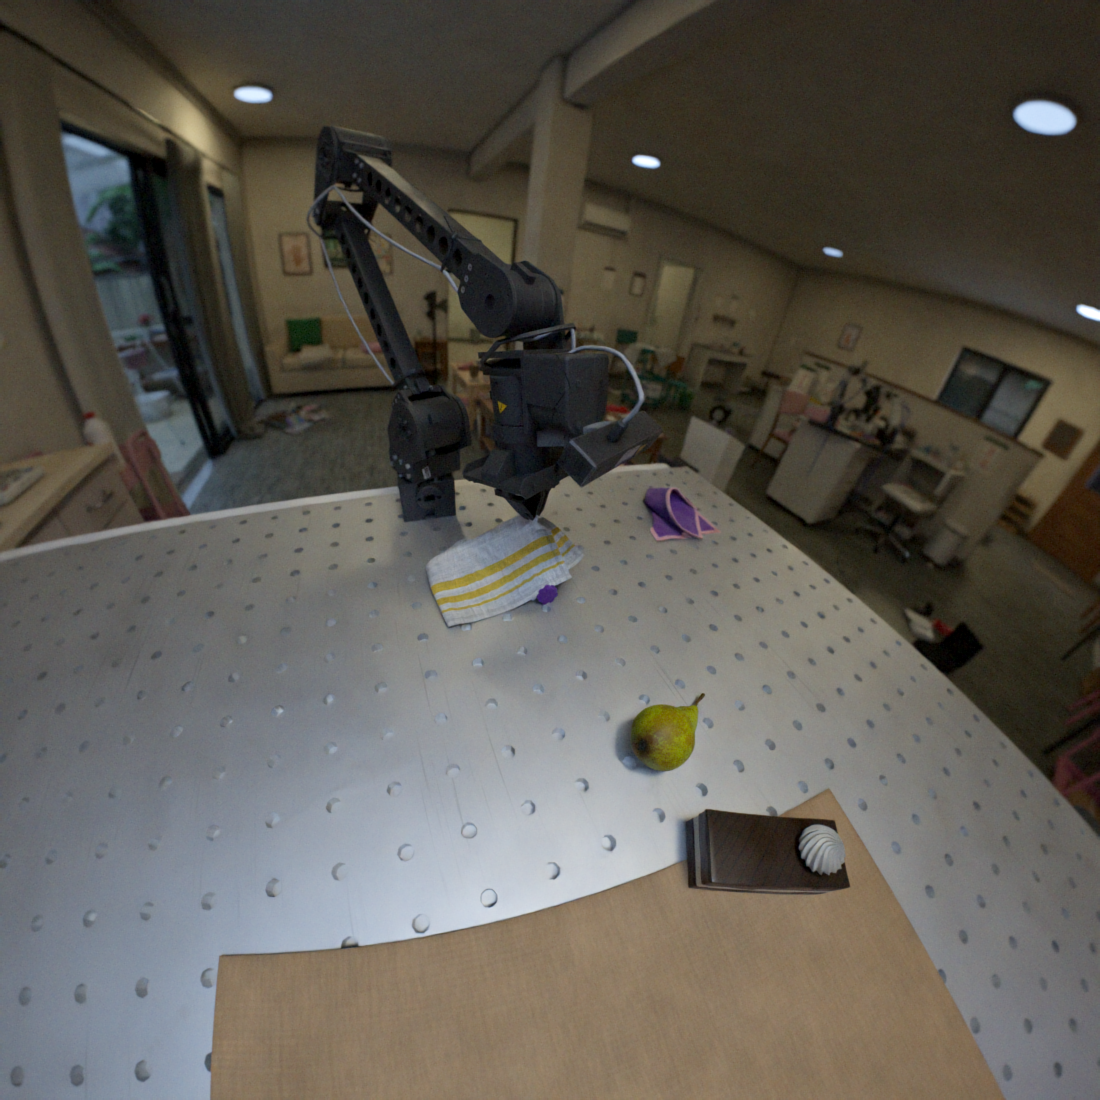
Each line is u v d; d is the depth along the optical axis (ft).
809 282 19.223
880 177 6.163
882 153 5.179
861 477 10.609
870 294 16.227
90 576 1.198
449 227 0.934
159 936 0.484
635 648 1.359
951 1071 0.345
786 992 0.557
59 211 2.317
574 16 3.695
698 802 0.934
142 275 12.531
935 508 7.389
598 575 1.667
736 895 0.735
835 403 7.149
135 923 0.483
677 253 16.458
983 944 0.558
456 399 1.577
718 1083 0.428
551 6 3.501
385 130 8.651
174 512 4.163
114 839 0.593
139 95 3.216
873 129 4.538
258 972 0.495
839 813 0.896
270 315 11.787
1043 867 0.679
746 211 12.416
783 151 6.771
